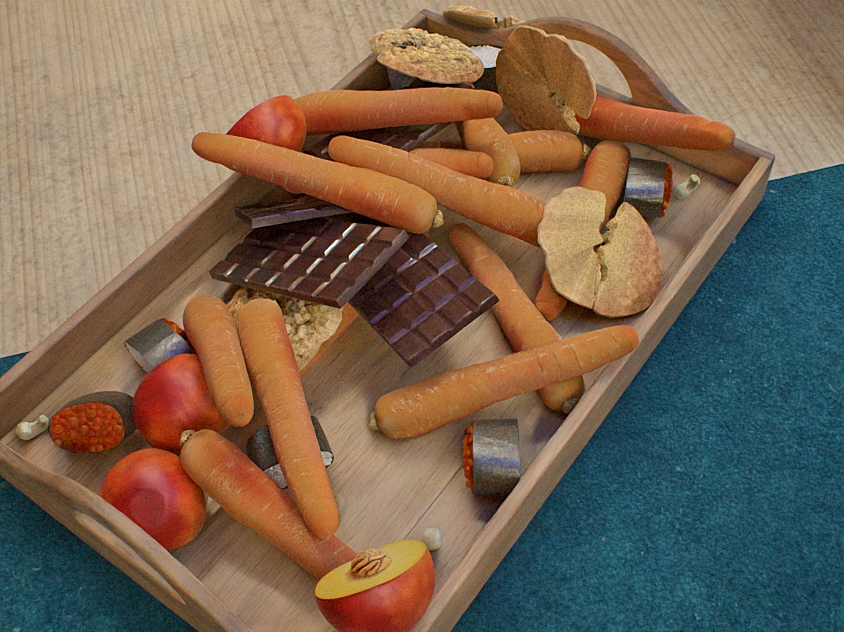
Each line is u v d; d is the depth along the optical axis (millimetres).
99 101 970
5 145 938
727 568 667
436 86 866
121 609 665
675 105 846
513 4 1037
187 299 809
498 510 646
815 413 735
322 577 639
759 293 803
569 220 775
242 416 612
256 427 736
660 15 1018
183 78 986
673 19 1013
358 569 598
